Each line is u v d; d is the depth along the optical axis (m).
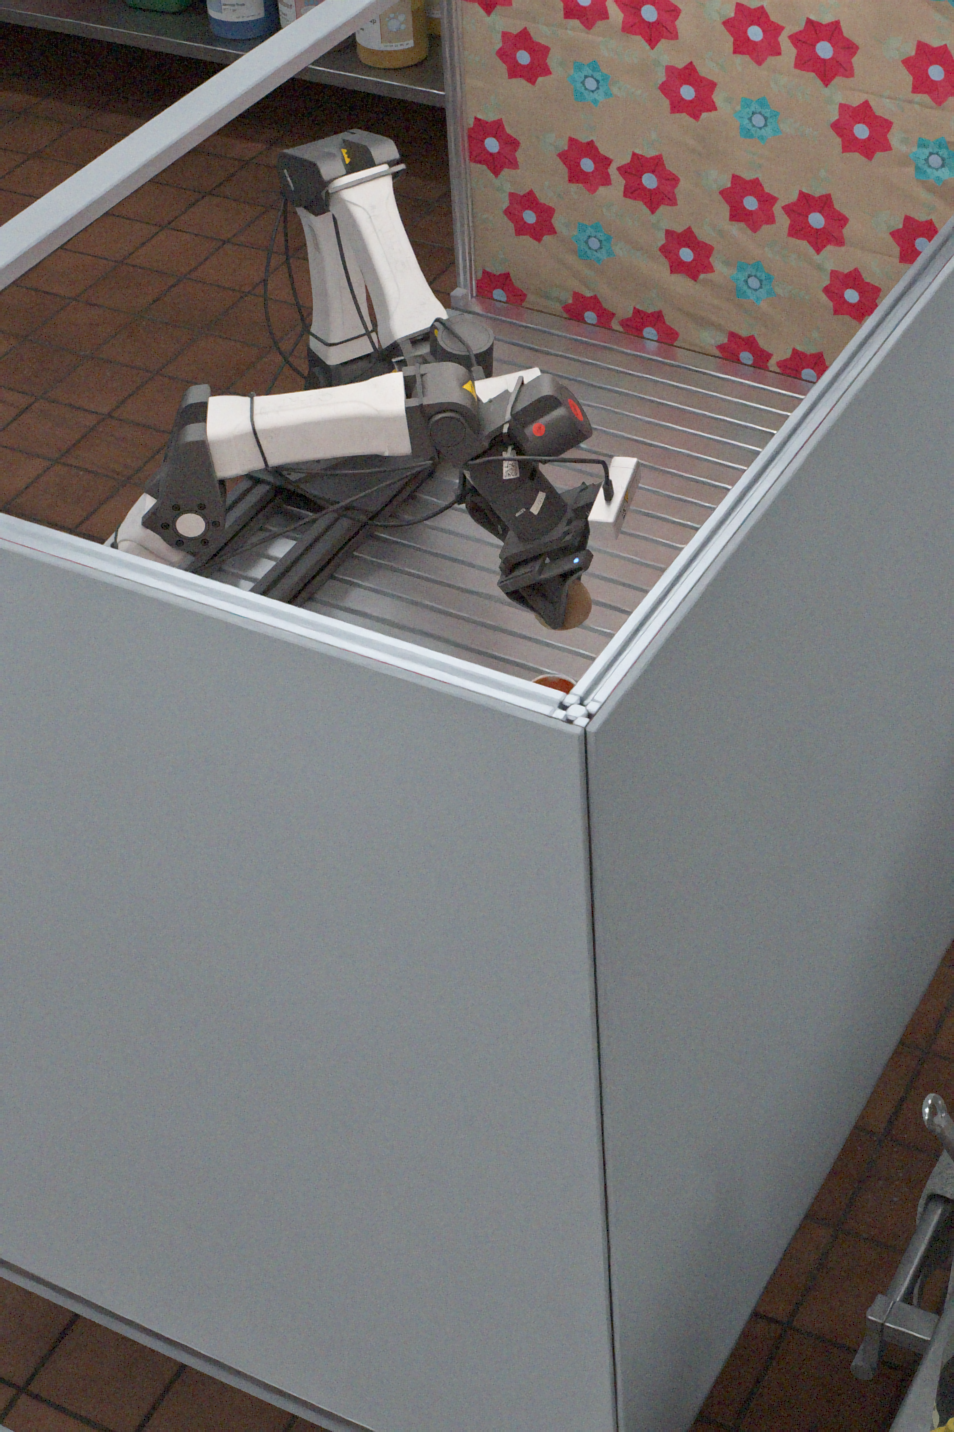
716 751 1.275
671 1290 1.556
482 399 2.144
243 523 2.512
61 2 4.745
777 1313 2.683
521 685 1.111
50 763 1.297
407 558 2.518
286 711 1.169
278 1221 1.554
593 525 2.018
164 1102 1.510
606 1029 1.246
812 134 2.568
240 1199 1.557
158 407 4.023
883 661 1.563
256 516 2.540
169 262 4.401
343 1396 1.704
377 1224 1.494
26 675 1.248
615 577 2.504
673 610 1.157
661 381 2.799
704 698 1.226
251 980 1.358
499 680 1.113
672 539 2.558
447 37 2.661
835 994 1.743
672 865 1.264
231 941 1.338
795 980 1.611
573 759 1.099
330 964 1.309
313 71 4.519
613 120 2.666
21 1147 1.659
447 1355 1.581
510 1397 1.583
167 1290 1.714
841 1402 2.596
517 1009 1.258
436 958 1.259
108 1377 2.574
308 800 1.212
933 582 1.627
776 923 1.513
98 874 1.354
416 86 4.452
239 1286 1.652
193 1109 1.499
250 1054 1.417
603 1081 1.280
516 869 1.175
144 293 4.312
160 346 4.173
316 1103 1.422
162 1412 2.544
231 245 4.453
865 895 1.733
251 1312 1.674
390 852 1.211
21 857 1.380
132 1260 1.706
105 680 1.219
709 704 1.237
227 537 2.490
